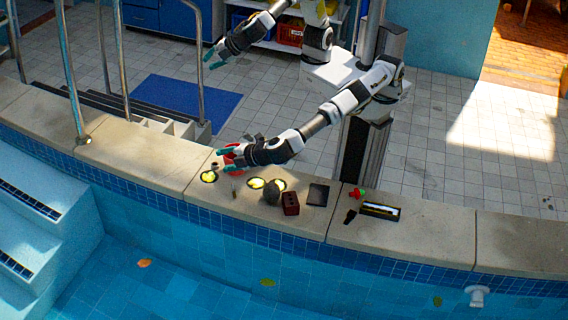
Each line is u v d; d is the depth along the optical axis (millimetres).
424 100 3881
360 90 1398
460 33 4128
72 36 4462
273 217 1526
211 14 4212
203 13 4232
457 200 2775
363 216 1554
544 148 3297
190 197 1588
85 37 4464
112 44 4372
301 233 1498
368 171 2088
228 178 1686
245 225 1596
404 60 4425
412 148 3269
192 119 3116
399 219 1544
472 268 1383
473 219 1540
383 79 1493
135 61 4107
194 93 3713
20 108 1910
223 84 3883
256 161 1278
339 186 1692
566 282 1299
